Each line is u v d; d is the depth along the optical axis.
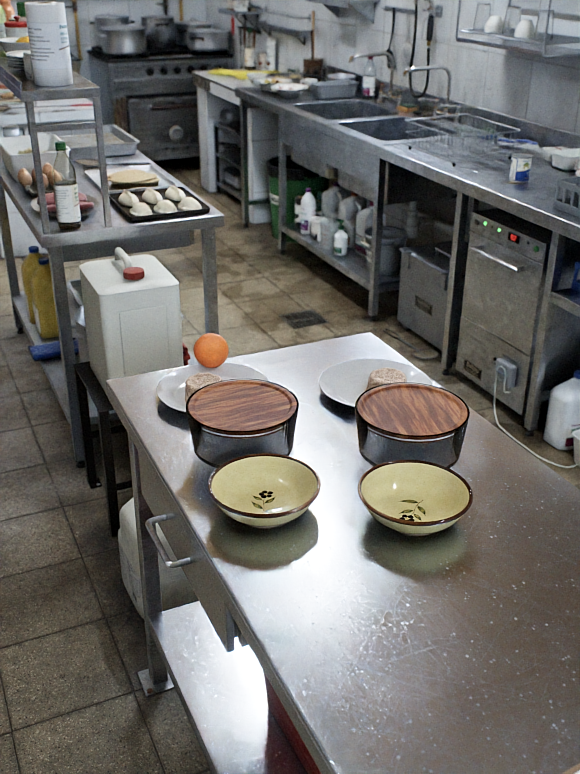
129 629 2.482
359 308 4.602
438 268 3.968
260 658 1.241
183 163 7.434
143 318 2.612
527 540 1.436
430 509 1.494
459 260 3.669
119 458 3.283
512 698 1.142
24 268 3.780
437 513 1.484
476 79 4.311
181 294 4.768
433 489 1.534
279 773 1.778
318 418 1.792
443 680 1.168
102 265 2.723
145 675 2.322
